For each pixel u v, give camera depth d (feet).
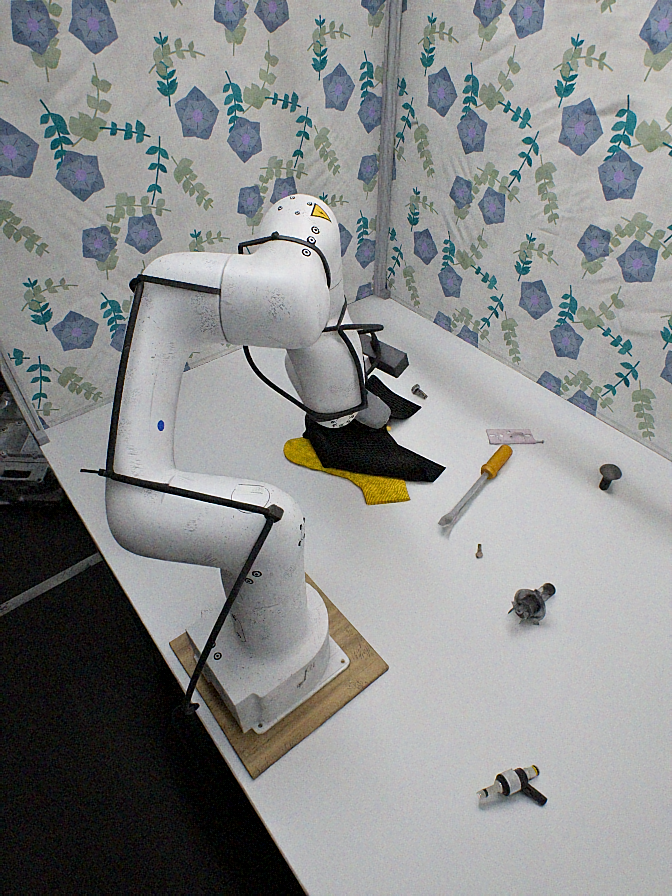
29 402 2.946
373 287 4.226
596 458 2.988
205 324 1.595
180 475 1.600
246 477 2.890
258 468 2.936
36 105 2.323
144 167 2.730
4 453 5.907
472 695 2.086
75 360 3.050
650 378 2.864
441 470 2.914
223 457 2.995
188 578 2.453
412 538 2.609
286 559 1.561
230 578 1.665
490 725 2.008
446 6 2.847
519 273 3.216
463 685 2.113
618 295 2.806
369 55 3.158
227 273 1.552
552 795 1.847
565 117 2.626
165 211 2.915
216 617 2.016
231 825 4.202
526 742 1.966
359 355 2.069
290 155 3.192
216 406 3.302
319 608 2.042
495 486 2.843
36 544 6.076
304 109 3.091
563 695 2.085
